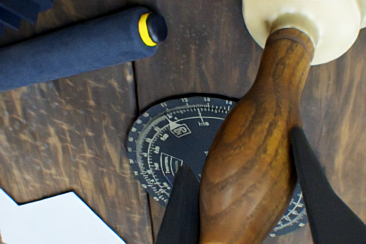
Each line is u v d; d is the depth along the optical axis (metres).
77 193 0.447
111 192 0.431
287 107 0.169
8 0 0.214
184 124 0.352
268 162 0.152
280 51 0.190
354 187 0.348
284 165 0.155
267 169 0.151
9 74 0.333
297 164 0.145
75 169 0.426
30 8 0.223
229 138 0.159
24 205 0.480
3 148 0.438
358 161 0.333
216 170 0.154
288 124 0.163
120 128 0.379
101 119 0.379
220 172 0.153
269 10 0.211
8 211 0.496
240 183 0.149
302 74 0.188
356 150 0.327
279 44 0.193
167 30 0.297
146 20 0.287
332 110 0.313
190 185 0.162
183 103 0.342
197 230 0.156
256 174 0.150
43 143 0.417
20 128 0.413
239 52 0.307
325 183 0.135
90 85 0.360
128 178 0.413
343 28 0.209
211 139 0.354
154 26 0.287
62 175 0.437
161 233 0.148
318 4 0.203
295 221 0.384
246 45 0.302
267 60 0.190
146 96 0.350
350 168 0.339
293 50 0.191
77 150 0.409
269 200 0.149
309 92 0.310
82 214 0.459
